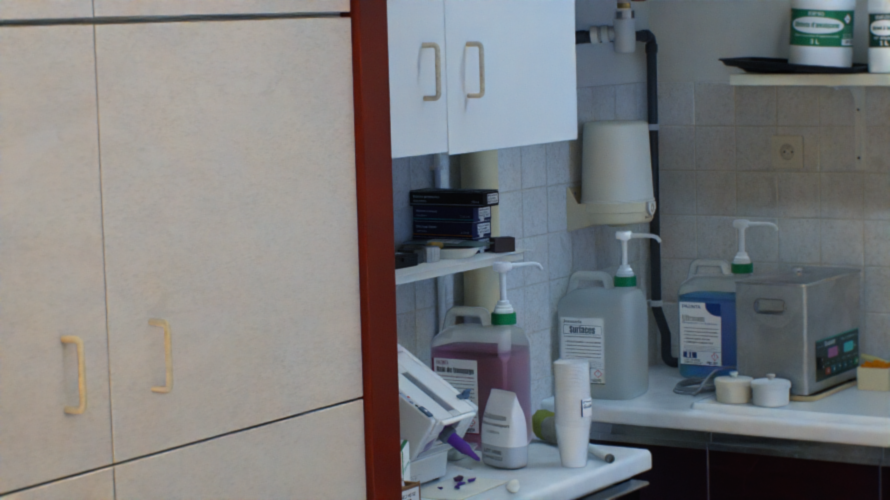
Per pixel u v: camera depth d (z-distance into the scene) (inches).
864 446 184.37
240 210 130.31
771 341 193.55
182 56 125.50
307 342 136.18
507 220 193.92
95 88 119.61
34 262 116.17
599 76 207.15
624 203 199.25
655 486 194.84
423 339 183.61
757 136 209.41
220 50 128.29
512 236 194.70
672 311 216.28
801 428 185.69
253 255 131.47
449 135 162.16
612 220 199.62
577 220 201.78
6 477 114.97
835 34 197.85
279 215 133.43
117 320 121.70
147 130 123.24
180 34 125.29
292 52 133.96
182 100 125.63
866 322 205.26
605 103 207.66
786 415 187.76
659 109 214.82
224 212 129.09
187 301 126.59
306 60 135.14
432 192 179.59
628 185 199.35
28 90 115.37
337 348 138.79
